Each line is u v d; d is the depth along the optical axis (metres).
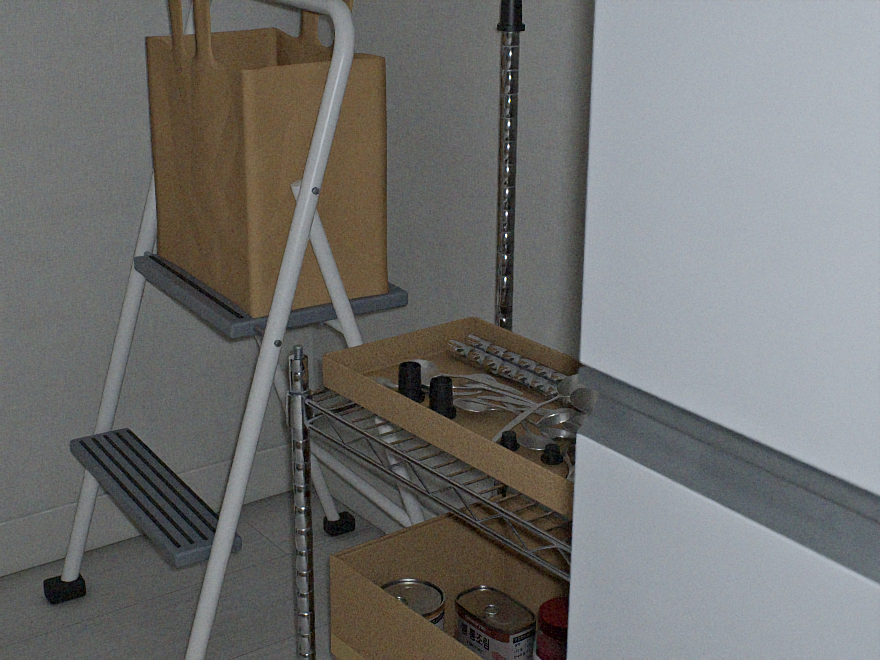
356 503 2.119
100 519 2.007
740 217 0.612
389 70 1.841
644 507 0.701
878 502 0.582
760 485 0.651
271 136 1.500
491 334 1.523
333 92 1.451
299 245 1.480
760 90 0.589
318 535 2.060
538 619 1.457
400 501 2.014
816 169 0.574
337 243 1.586
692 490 0.671
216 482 2.108
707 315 0.640
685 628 0.694
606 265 0.689
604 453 0.719
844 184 0.564
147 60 1.684
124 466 1.742
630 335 0.685
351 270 1.604
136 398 1.996
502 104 1.483
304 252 1.487
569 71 1.556
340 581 1.448
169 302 1.985
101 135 1.856
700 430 0.658
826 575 0.612
